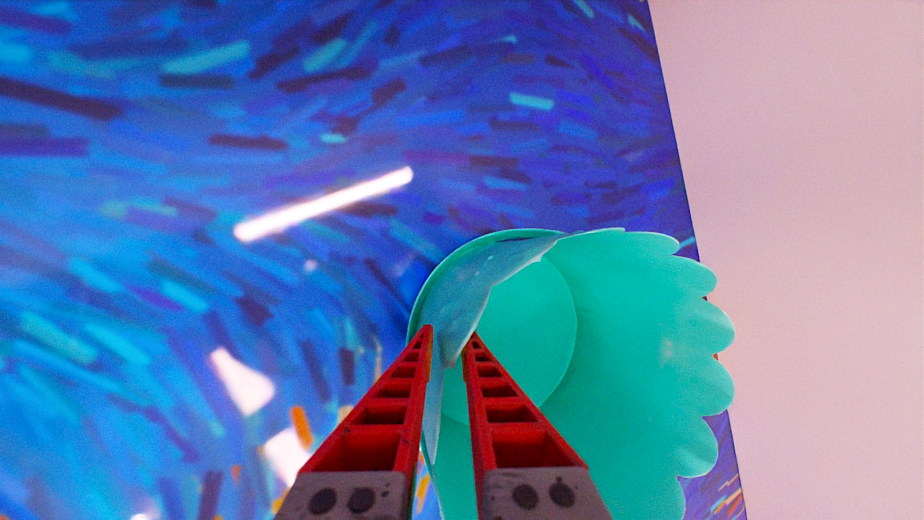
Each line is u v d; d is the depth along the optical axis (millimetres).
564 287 282
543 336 275
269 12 188
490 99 244
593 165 286
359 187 215
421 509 250
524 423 73
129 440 179
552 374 282
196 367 188
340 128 207
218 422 195
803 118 232
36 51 154
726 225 310
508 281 259
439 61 228
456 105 235
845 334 259
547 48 259
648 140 308
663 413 208
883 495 276
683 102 302
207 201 184
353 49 207
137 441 181
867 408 264
